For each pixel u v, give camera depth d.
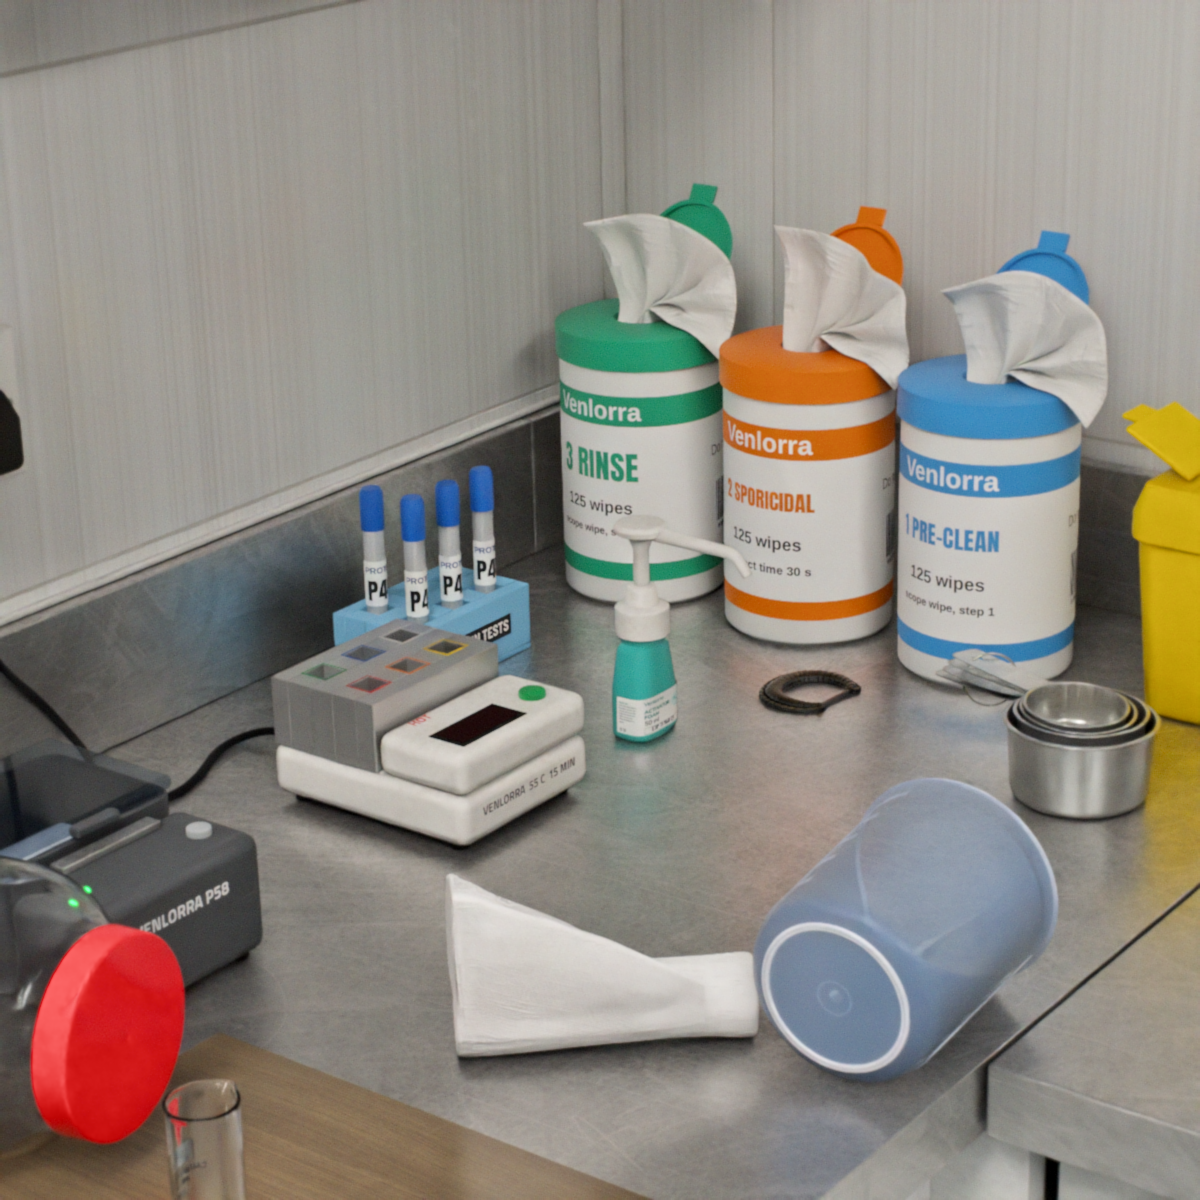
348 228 1.845
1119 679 1.808
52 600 1.691
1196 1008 1.410
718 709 1.778
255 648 1.831
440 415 1.959
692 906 1.526
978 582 1.767
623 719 1.728
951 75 1.889
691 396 1.902
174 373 1.743
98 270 1.676
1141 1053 1.370
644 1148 1.301
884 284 1.792
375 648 1.675
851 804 1.642
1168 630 1.722
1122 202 1.841
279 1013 1.427
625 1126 1.319
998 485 1.743
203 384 1.765
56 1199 1.269
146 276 1.708
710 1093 1.345
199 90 1.713
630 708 1.722
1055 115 1.851
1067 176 1.859
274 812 1.651
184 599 1.768
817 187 1.979
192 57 1.703
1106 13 1.808
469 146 1.927
